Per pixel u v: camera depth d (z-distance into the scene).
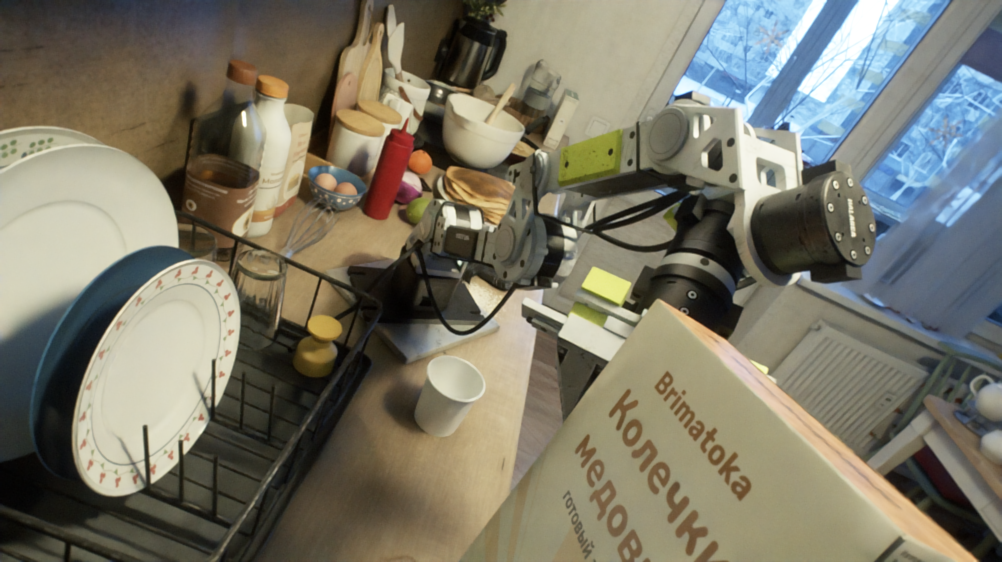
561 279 0.631
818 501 0.184
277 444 0.562
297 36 0.954
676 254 0.408
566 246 0.613
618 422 0.291
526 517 0.321
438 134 1.668
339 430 0.657
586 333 0.377
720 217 0.416
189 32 0.685
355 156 1.128
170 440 0.509
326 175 1.049
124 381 0.439
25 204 0.403
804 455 0.195
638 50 2.151
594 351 0.369
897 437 2.056
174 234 0.563
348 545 0.551
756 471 0.208
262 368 0.681
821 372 2.560
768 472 0.204
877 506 0.170
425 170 1.361
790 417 0.223
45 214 0.429
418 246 0.808
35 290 0.441
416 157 1.348
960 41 2.153
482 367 0.860
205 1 0.688
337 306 0.839
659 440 0.259
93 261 0.491
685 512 0.227
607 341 0.373
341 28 1.117
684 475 0.236
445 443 0.707
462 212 0.807
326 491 0.588
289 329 0.744
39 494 0.478
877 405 2.571
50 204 0.429
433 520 0.611
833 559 0.172
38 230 0.427
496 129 1.423
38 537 0.453
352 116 1.137
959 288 2.567
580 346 0.372
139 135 0.679
